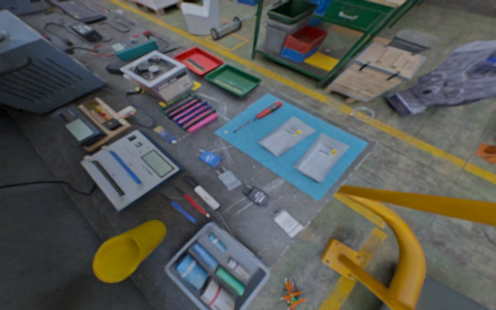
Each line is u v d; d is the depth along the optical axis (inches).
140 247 7.99
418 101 47.94
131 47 18.89
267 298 33.92
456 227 38.88
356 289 34.17
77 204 12.06
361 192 24.30
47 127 15.49
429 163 46.44
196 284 8.62
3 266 6.96
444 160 46.72
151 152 11.96
